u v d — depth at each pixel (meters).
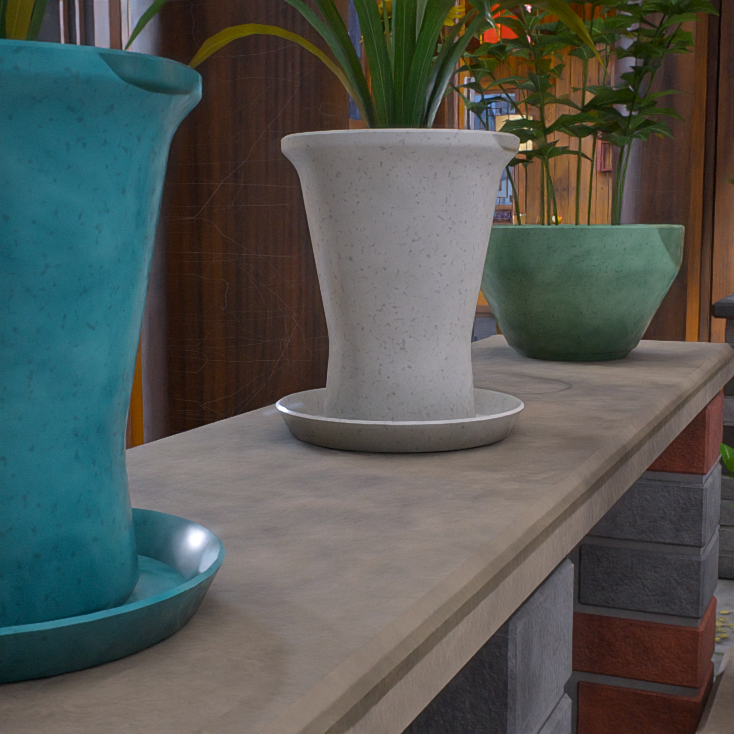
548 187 1.062
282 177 0.958
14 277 0.335
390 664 0.368
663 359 1.088
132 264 0.366
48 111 0.326
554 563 0.551
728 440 2.966
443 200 0.655
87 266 0.348
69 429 0.359
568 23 0.775
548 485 0.580
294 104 0.955
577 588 1.138
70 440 0.360
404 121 0.682
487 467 0.622
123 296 0.365
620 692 1.130
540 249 1.025
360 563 0.451
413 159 0.642
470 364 0.708
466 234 0.670
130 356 0.380
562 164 10.717
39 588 0.356
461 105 5.188
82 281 0.348
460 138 0.640
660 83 2.737
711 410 1.078
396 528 0.501
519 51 1.149
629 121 1.052
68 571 0.361
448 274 0.670
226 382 0.969
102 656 0.346
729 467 0.838
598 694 1.139
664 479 1.093
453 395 0.688
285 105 0.952
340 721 0.331
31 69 0.314
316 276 0.986
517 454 0.656
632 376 0.973
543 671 0.550
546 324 1.057
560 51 10.607
